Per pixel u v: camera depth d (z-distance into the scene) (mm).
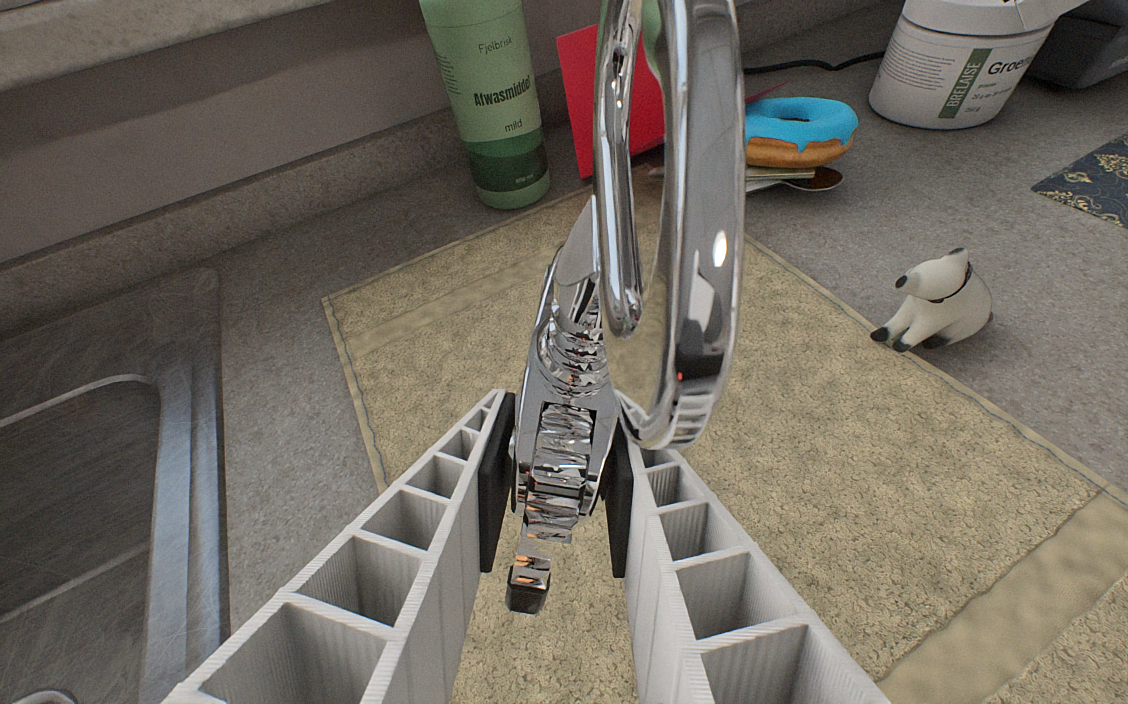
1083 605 170
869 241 310
